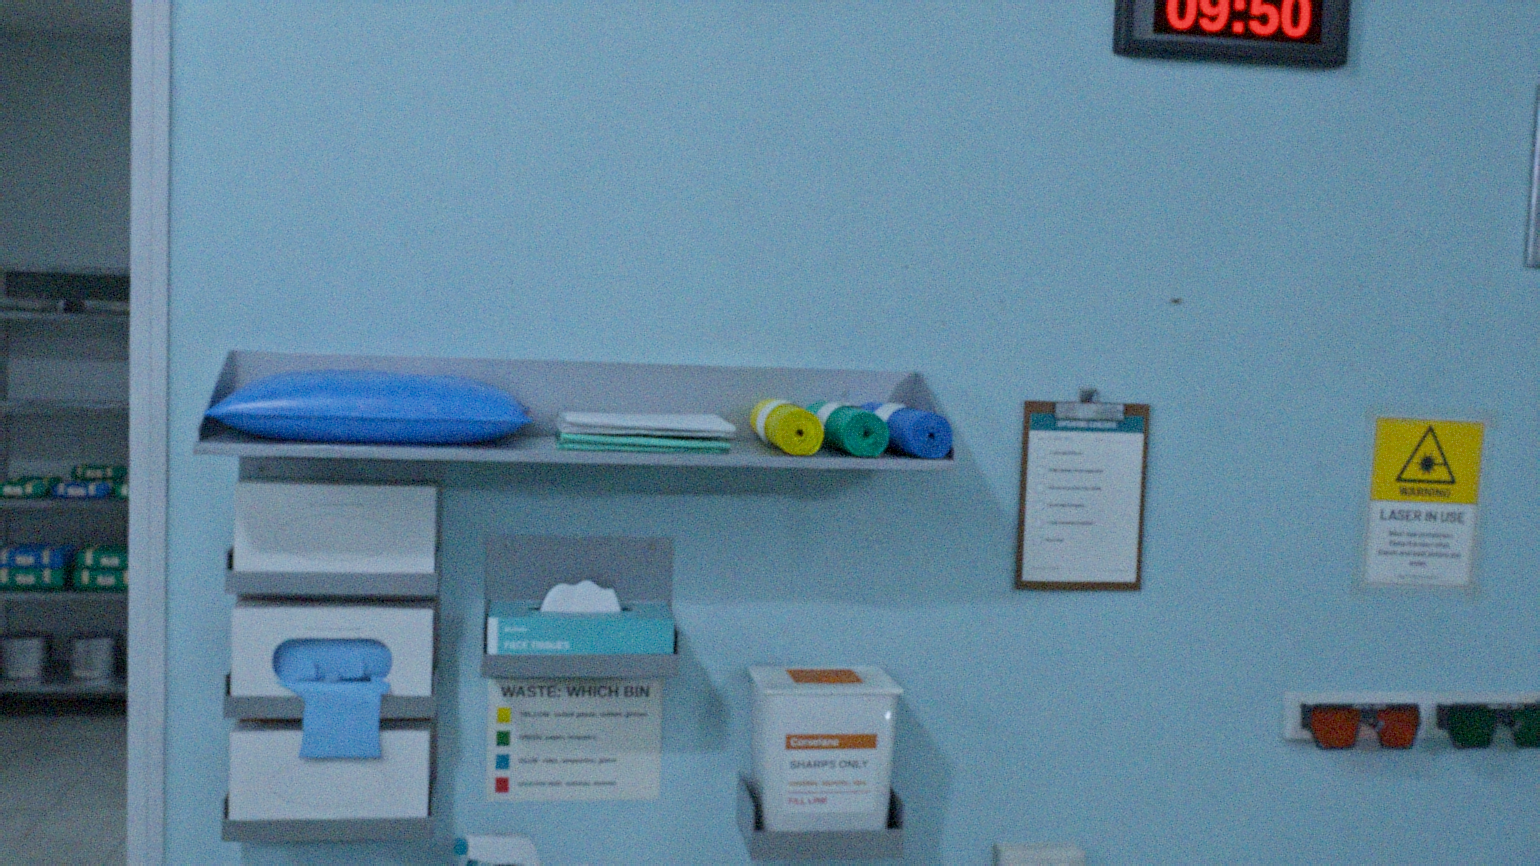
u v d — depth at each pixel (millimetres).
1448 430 2075
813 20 1905
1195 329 2010
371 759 1820
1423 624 2092
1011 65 1946
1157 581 2029
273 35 1810
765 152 1908
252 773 1800
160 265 1803
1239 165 2002
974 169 1950
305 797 1812
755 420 1879
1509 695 2102
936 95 1935
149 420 1815
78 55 6397
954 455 1767
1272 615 2057
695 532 1931
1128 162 1979
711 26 1886
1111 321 1992
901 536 1972
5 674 6229
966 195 1951
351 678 1813
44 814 5114
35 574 6202
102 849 4811
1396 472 2068
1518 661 2118
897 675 1985
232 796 1799
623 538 1916
